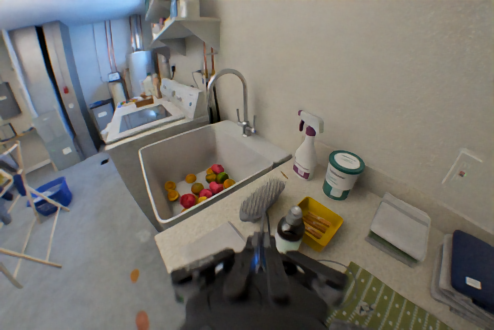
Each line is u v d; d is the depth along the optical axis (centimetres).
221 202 45.0
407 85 32.2
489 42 12.8
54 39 92.2
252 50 68.7
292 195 48.5
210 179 92.8
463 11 14.2
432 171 33.1
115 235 101.6
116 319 48.4
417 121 33.3
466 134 23.5
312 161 49.7
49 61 105.7
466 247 18.6
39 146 142.2
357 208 43.5
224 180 93.6
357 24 34.9
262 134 86.2
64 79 127.2
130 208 130.3
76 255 71.9
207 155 105.5
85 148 186.3
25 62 71.5
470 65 18.1
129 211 127.0
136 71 216.9
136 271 81.9
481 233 20.8
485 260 13.8
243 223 39.5
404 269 25.6
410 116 34.4
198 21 69.5
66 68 123.6
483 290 9.8
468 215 25.3
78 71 165.8
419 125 33.1
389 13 27.3
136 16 186.7
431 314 14.9
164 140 80.9
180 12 69.9
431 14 20.0
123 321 49.3
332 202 46.0
